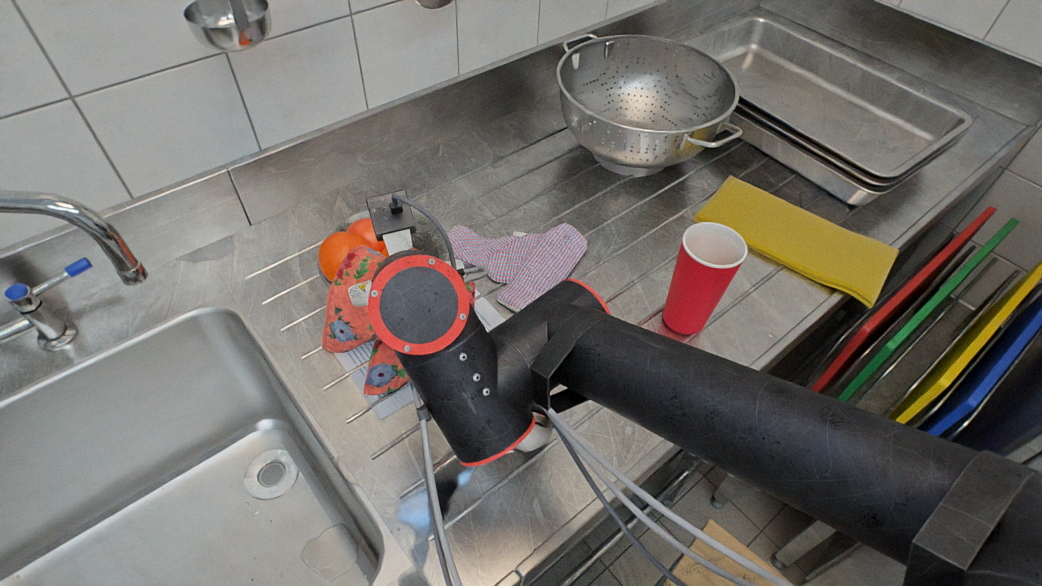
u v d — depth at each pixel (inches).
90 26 28.15
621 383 18.12
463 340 18.99
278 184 39.38
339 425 30.77
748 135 47.30
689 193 43.84
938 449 12.74
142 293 35.90
